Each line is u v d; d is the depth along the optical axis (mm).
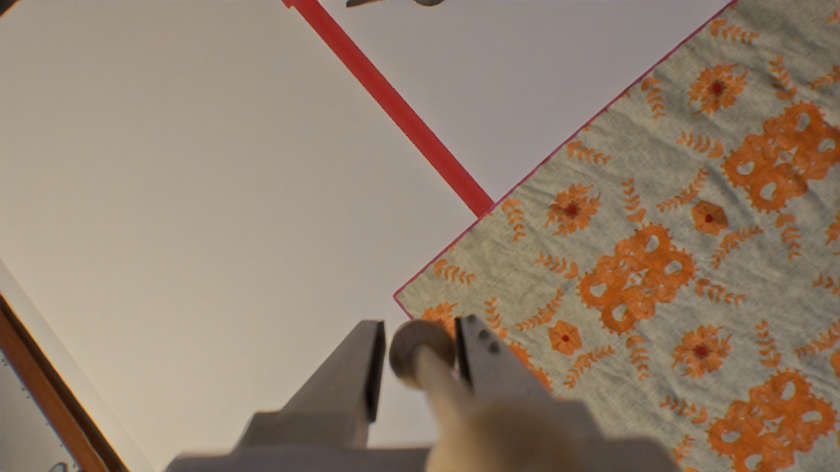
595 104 429
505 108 437
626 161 423
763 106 413
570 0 435
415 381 102
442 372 58
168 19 476
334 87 455
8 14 495
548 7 437
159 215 469
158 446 459
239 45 467
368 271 444
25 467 932
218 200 463
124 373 466
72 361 475
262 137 461
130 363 465
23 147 487
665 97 422
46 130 485
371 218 446
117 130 477
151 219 469
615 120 425
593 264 422
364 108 451
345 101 453
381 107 449
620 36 429
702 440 407
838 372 398
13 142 489
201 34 472
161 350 462
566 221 426
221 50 469
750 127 413
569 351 421
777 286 406
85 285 474
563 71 433
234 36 468
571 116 431
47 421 931
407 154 445
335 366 90
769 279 406
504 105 437
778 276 406
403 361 103
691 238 415
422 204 442
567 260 425
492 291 431
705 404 408
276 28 464
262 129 461
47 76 488
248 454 54
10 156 488
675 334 413
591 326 420
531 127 434
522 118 435
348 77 454
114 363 467
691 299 412
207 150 466
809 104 409
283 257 453
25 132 488
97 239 474
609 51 429
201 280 461
